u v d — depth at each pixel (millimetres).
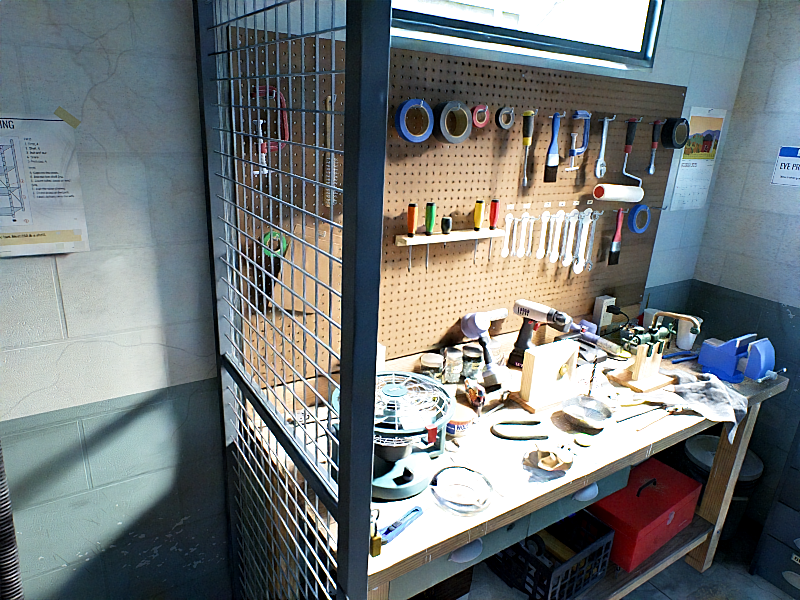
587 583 1825
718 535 2225
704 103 2275
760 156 2341
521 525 1387
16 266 1124
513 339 2033
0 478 1137
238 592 1654
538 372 1651
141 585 1511
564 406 1655
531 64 1706
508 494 1279
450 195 1658
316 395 910
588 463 1413
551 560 1951
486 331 1806
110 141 1148
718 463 2126
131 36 1112
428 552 1121
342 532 854
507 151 1729
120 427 1344
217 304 1342
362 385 760
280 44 1253
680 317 1703
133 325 1287
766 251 2373
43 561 1341
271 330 1464
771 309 2388
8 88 1031
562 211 1958
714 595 2149
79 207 1152
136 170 1191
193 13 1153
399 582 1185
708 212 2557
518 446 1472
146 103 1163
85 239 1172
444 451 1434
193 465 1486
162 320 1321
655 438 1550
